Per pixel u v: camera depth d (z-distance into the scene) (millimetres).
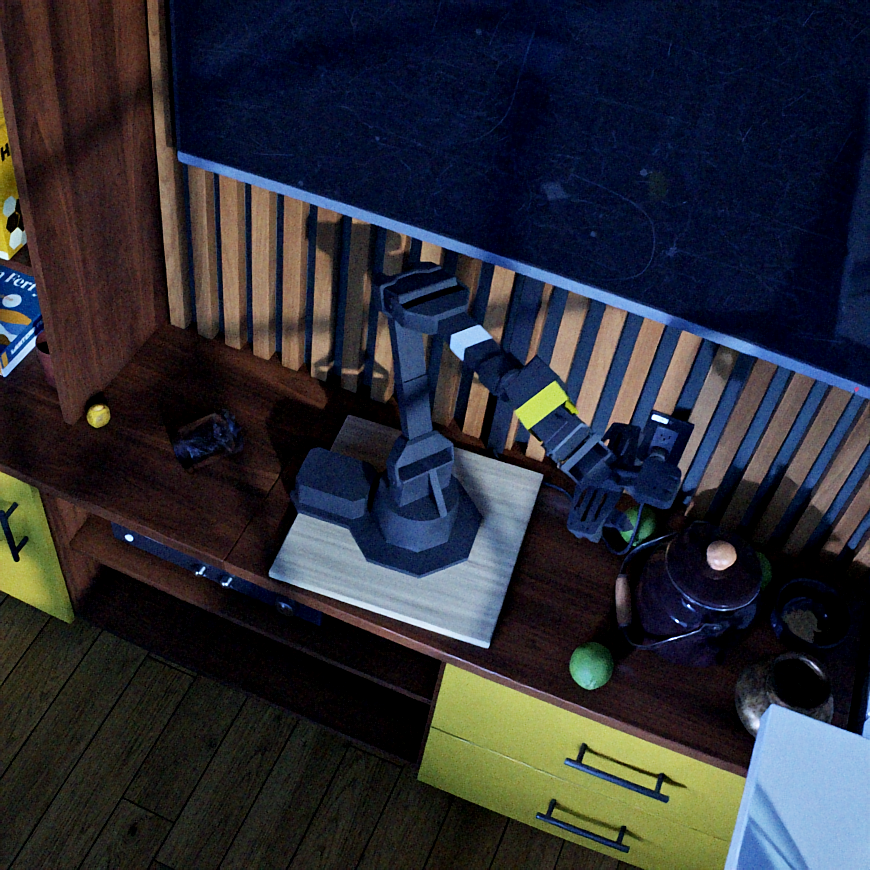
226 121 1448
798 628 1604
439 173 1375
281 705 1938
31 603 2025
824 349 1325
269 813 1893
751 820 1144
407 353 1462
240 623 1810
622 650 1561
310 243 1693
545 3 1154
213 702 2032
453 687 1596
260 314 1812
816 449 1541
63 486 1653
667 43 1131
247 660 1993
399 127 1348
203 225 1716
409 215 1442
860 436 1491
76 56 1366
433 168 1373
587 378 1625
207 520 1641
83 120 1442
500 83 1248
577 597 1618
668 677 1537
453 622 1548
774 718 1237
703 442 1659
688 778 1526
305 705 1943
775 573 1686
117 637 2103
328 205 1484
